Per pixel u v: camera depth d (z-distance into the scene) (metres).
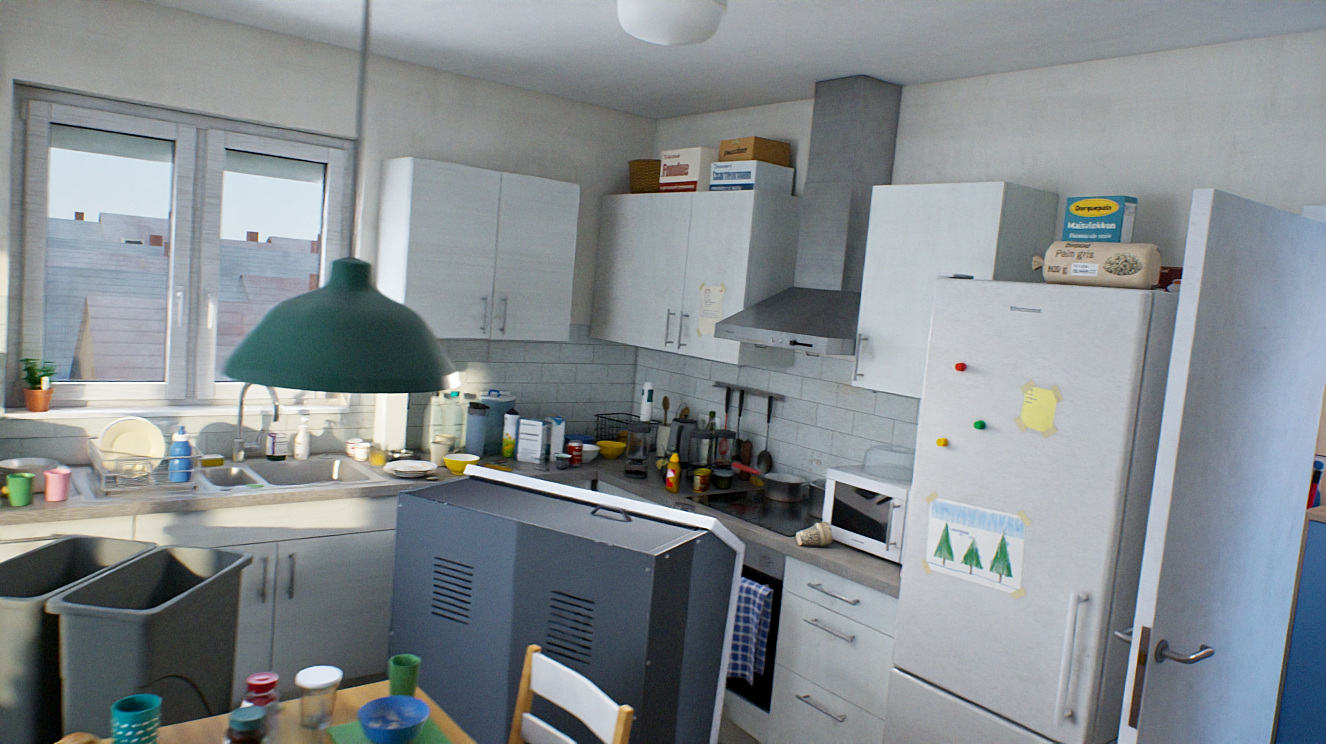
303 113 3.678
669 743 2.706
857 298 3.495
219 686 2.546
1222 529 2.150
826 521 3.209
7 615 2.190
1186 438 1.970
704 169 4.067
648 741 2.578
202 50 3.428
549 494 3.011
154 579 2.590
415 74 3.941
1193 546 2.062
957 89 3.360
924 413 2.659
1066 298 2.330
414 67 3.935
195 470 3.116
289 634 3.320
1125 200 2.595
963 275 2.627
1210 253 1.929
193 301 3.623
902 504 2.958
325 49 3.700
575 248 4.551
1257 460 2.227
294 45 3.625
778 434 4.044
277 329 1.277
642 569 2.491
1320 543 3.393
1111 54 2.877
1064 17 2.563
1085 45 2.807
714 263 3.897
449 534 2.812
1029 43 2.839
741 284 3.764
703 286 3.948
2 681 2.209
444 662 2.840
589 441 4.423
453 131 4.080
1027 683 2.397
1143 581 2.001
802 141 3.960
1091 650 2.266
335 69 3.733
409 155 3.969
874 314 3.228
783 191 3.933
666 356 4.673
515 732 2.245
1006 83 3.206
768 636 3.263
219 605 2.494
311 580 3.345
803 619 3.133
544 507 2.869
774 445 4.062
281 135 3.749
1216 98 2.677
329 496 3.307
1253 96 2.602
